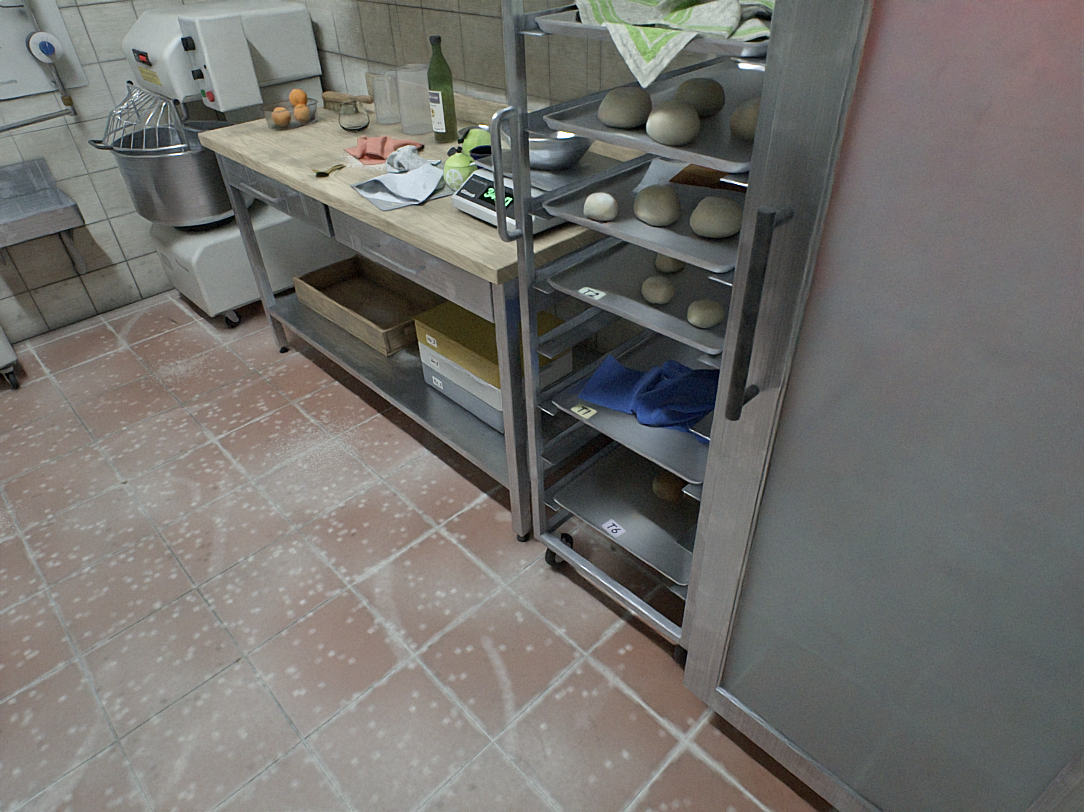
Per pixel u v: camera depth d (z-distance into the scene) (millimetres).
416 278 1727
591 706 1569
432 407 2137
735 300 1013
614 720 1541
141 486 2216
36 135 2735
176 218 2684
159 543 2016
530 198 1263
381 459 2282
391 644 1717
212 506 2132
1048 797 918
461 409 2123
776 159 799
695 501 1700
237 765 1489
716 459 1192
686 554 1566
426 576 1884
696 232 1151
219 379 2699
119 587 1890
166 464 2300
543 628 1739
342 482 2199
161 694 1629
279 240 2943
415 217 1647
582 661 1661
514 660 1669
